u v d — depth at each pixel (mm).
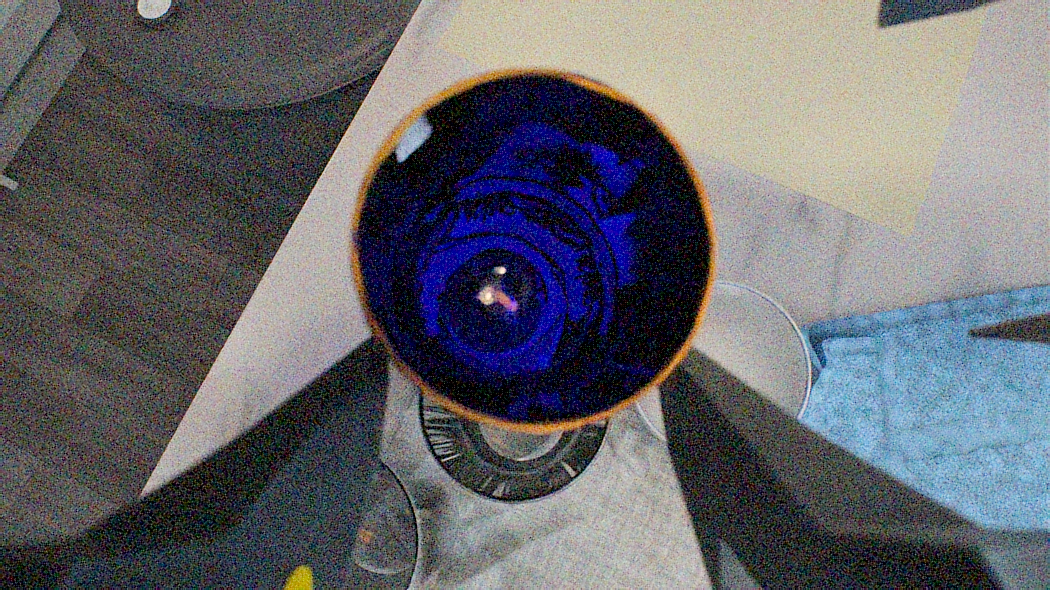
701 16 455
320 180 441
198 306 1381
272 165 803
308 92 664
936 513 73
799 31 449
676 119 438
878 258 409
